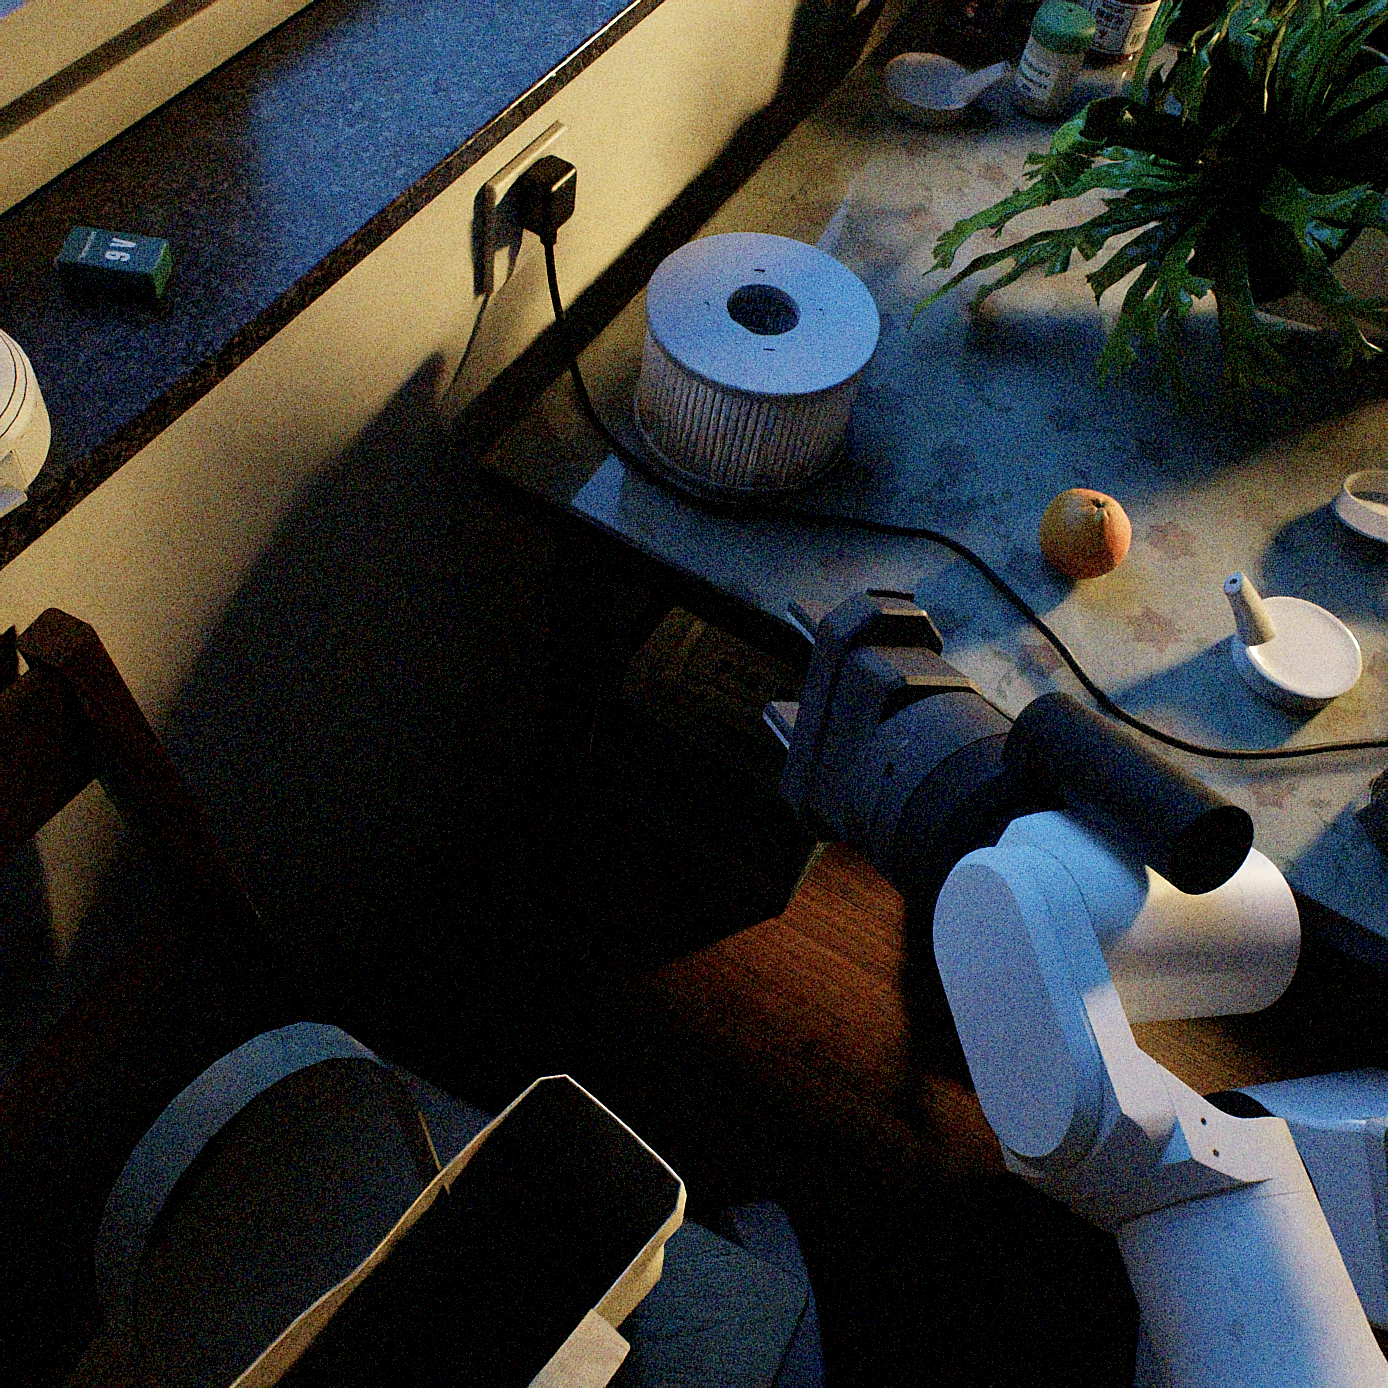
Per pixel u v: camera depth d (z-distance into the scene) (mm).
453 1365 920
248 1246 946
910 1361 1202
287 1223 956
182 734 886
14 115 695
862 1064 1537
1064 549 923
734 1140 1476
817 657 669
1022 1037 482
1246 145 955
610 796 1652
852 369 897
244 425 779
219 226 721
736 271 934
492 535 1182
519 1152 827
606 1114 729
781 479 951
